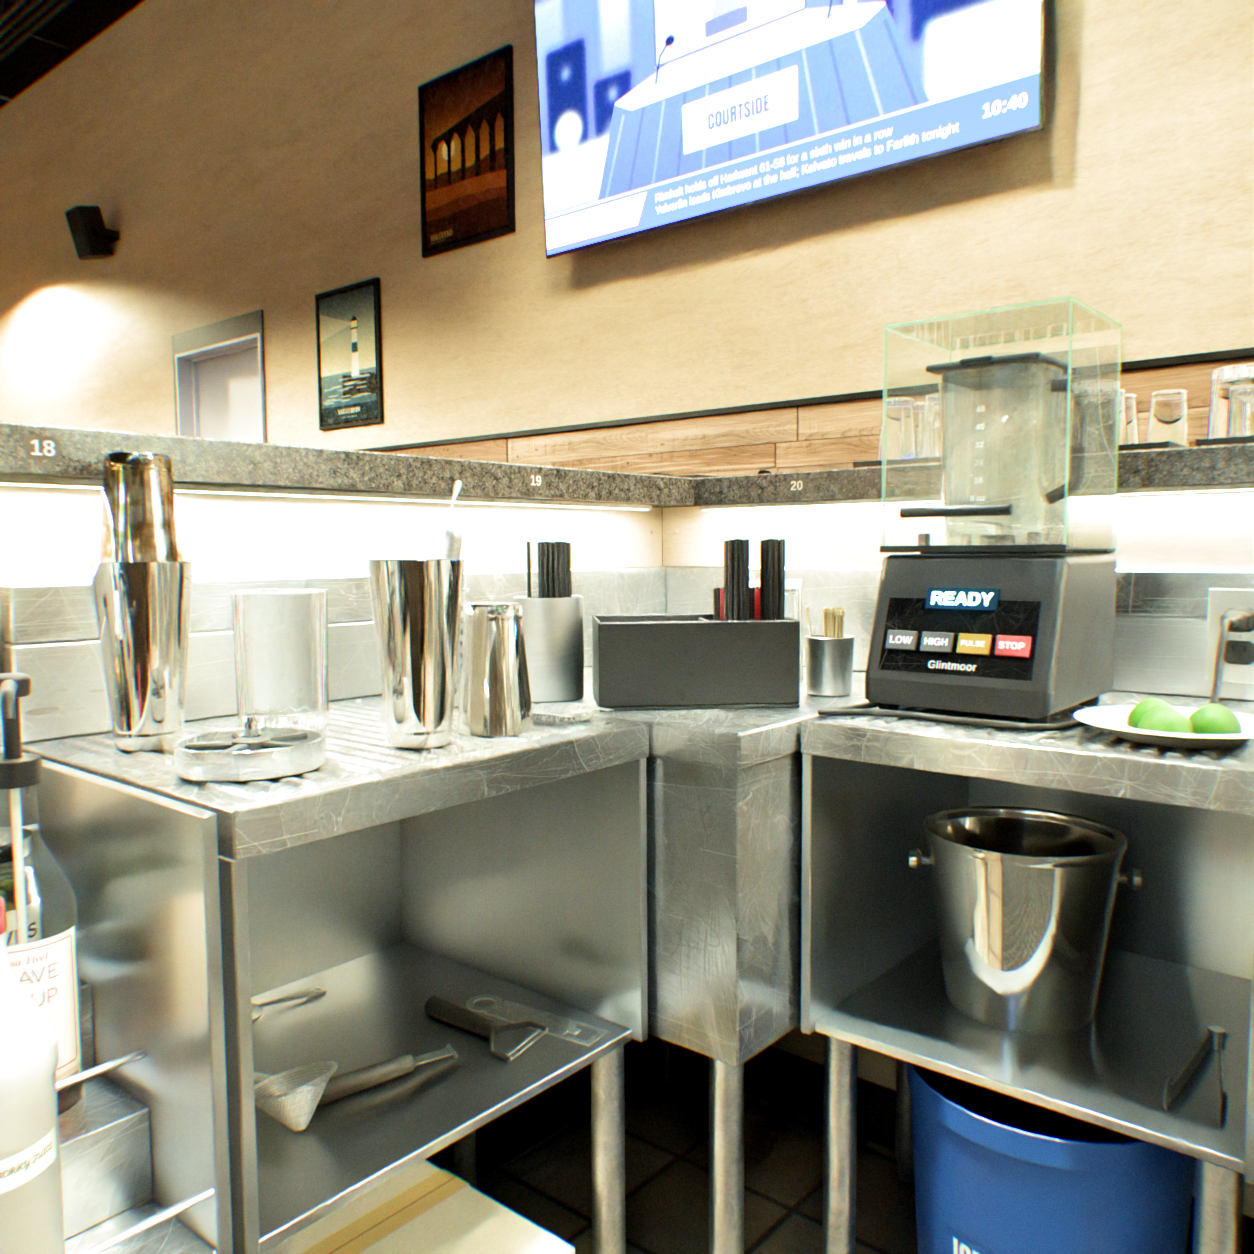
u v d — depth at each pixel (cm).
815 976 117.0
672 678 121.2
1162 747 96.0
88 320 706.2
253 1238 78.8
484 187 445.5
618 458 406.5
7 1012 67.3
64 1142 77.8
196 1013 76.5
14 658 101.7
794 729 114.2
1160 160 278.6
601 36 374.0
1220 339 272.1
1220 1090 100.5
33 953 76.9
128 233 661.2
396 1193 120.4
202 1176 77.5
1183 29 273.2
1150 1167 100.4
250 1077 78.0
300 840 80.0
